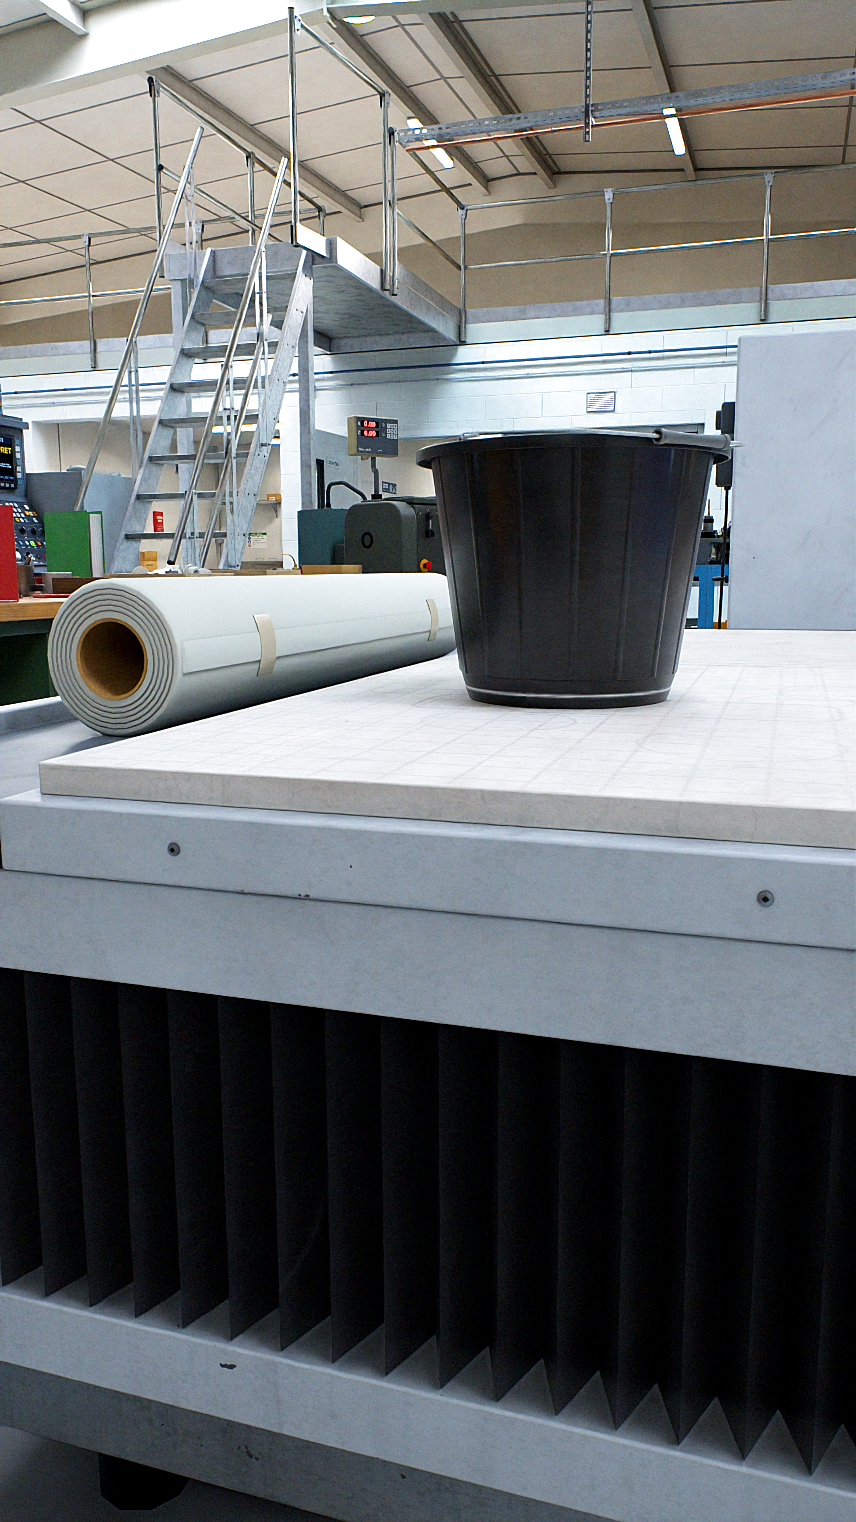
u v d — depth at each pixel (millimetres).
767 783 737
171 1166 891
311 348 7161
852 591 2706
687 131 11402
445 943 732
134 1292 874
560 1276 759
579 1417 775
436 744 908
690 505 1111
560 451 1049
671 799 692
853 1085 709
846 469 2667
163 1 8301
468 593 1150
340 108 10862
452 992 736
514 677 1132
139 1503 1121
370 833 732
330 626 1520
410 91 10591
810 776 761
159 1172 882
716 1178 752
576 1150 759
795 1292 744
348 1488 980
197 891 786
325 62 9834
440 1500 952
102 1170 887
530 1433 776
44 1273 901
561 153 12423
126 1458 1056
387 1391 808
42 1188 891
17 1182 918
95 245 14406
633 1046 703
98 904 815
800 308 8638
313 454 7265
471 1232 811
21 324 15679
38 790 854
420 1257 832
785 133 11301
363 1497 977
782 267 12523
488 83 10409
